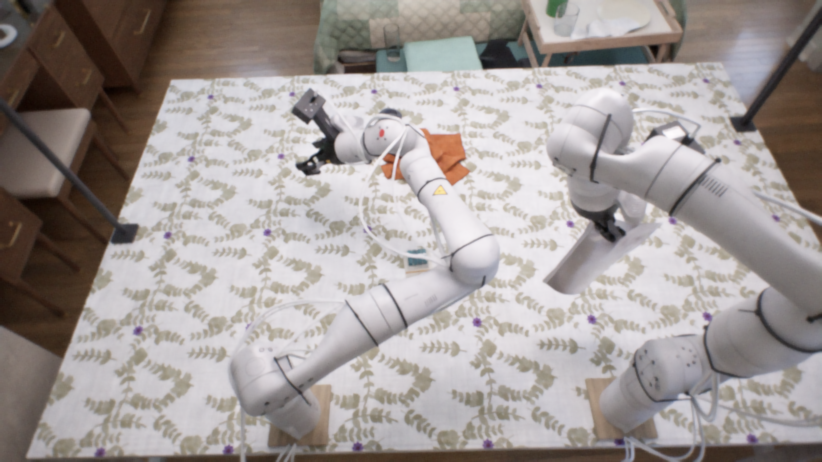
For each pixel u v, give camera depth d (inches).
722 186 19.32
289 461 66.57
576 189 26.61
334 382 44.59
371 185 56.96
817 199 87.70
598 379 43.58
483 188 56.25
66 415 43.66
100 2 90.93
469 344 46.18
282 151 60.27
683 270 49.79
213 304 49.20
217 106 65.00
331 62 87.07
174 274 51.22
